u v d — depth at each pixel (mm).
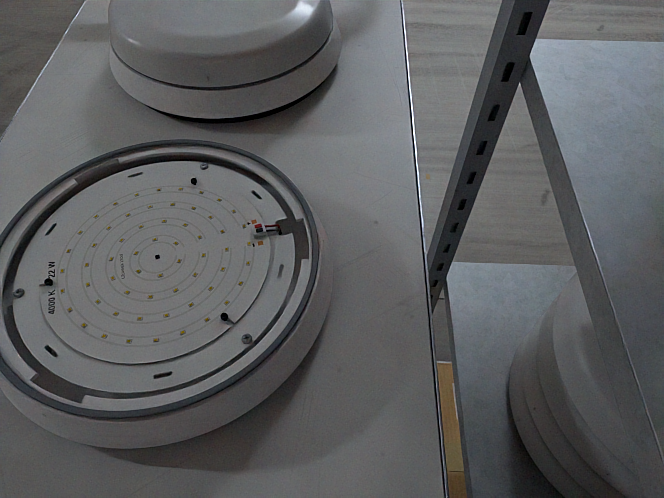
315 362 461
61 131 641
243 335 424
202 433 403
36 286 454
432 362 463
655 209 361
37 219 514
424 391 445
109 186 526
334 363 460
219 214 502
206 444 418
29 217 492
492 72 483
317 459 411
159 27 606
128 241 482
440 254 741
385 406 437
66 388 428
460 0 2355
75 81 701
